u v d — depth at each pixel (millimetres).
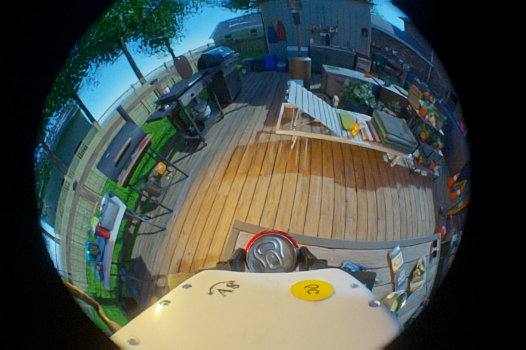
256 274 66
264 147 1713
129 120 950
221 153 1809
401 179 1025
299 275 59
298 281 51
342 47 1981
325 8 1171
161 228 1368
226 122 2185
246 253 123
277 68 3127
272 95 2426
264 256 114
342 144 1504
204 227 1300
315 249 427
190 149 2010
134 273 1024
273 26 2235
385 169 1171
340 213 1097
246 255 122
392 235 776
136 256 1175
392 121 930
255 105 2312
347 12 947
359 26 1164
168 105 1219
